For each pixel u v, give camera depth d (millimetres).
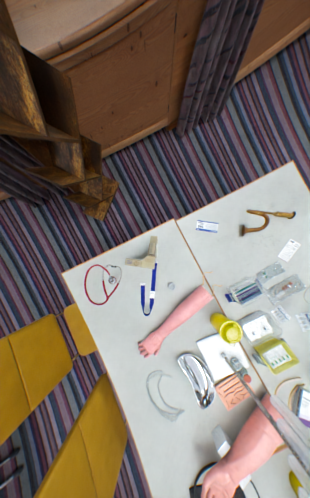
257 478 751
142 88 1156
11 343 746
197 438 754
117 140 1406
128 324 770
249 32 1133
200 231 792
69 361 956
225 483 672
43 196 1432
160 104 1314
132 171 1560
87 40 880
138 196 1550
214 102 1453
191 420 756
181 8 977
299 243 793
